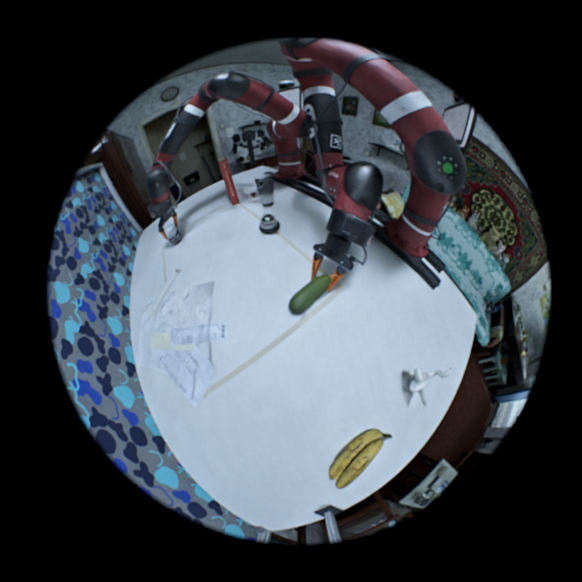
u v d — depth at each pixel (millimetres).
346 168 217
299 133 383
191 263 459
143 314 355
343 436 220
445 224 1031
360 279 415
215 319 359
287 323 357
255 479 148
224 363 306
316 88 114
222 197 709
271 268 436
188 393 256
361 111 868
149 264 477
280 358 316
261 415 250
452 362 268
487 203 451
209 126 941
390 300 381
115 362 173
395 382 274
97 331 140
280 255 460
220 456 177
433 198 251
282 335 342
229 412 247
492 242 571
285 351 324
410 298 383
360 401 261
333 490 126
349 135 1342
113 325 230
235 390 276
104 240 240
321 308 374
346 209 244
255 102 179
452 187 119
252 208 610
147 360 279
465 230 836
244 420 241
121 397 122
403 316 356
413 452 152
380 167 1433
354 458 163
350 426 232
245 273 429
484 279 783
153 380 253
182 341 322
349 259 311
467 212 761
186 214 658
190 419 220
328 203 593
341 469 150
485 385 583
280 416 251
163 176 245
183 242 524
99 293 191
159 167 222
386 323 350
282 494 121
